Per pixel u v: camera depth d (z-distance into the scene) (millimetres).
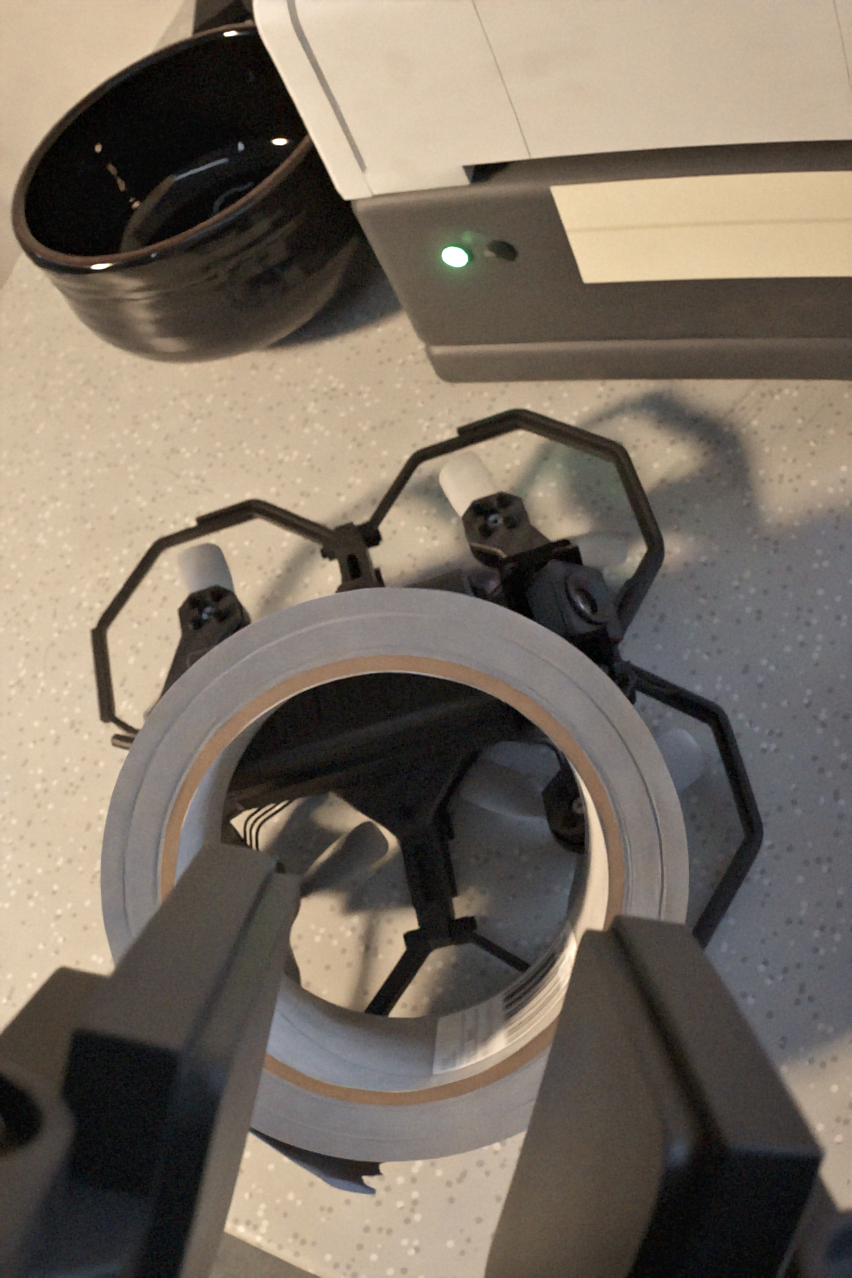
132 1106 53
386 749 275
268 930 74
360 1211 256
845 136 226
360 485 371
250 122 448
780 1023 226
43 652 405
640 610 298
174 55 433
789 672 266
